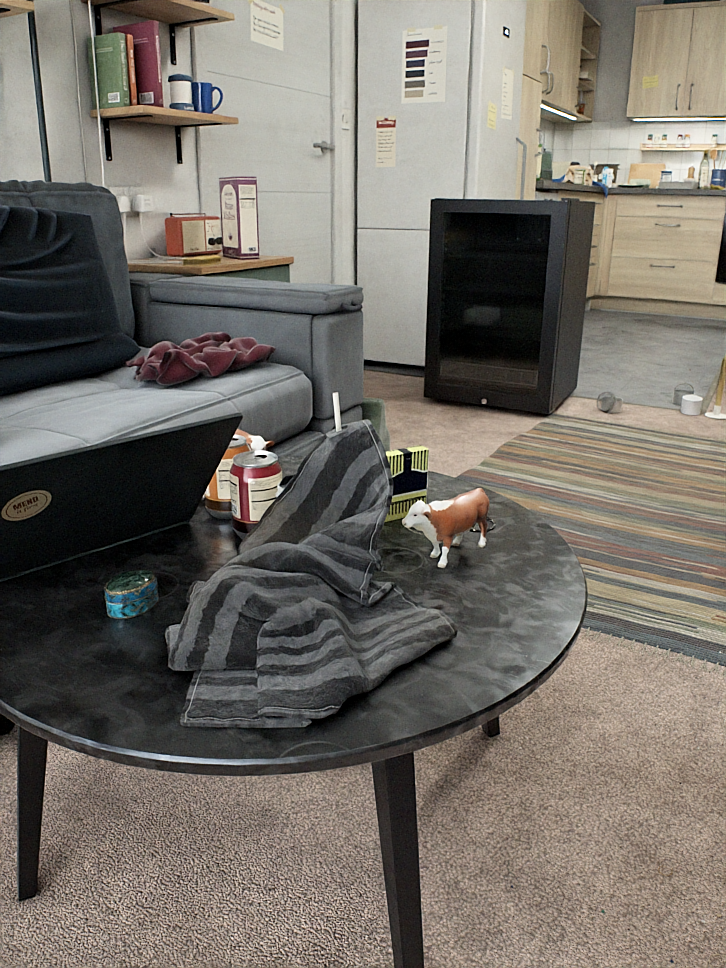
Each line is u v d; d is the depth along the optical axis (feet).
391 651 2.250
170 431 2.551
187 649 2.171
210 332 6.254
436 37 10.251
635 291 18.422
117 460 2.507
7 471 2.205
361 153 11.339
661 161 18.844
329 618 2.236
